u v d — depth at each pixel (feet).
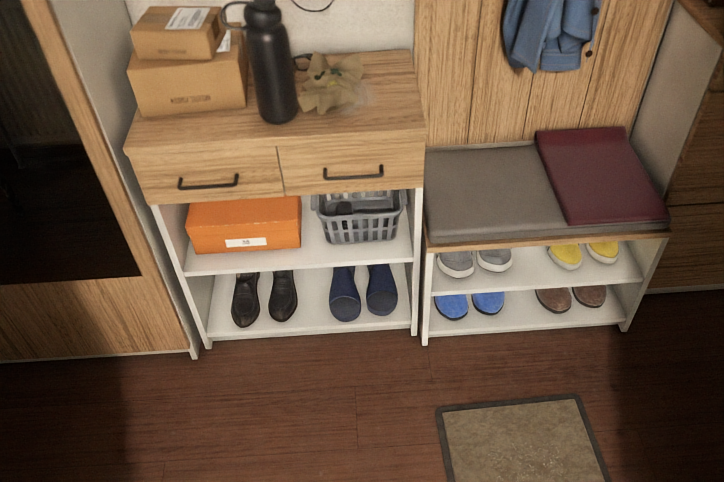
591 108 5.641
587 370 5.908
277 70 4.100
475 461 5.288
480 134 5.786
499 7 4.900
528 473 5.194
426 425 5.574
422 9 4.879
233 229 5.337
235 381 5.974
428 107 5.541
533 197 5.317
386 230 5.665
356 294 6.159
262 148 4.415
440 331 6.043
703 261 5.937
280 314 6.068
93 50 4.076
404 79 4.804
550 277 5.667
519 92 5.478
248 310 6.102
